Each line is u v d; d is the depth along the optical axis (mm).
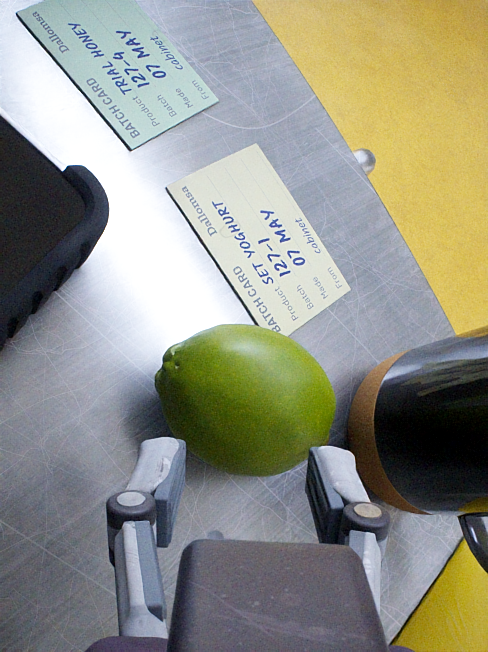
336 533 146
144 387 245
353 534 131
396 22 1635
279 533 269
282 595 62
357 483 154
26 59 228
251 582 64
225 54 276
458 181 1676
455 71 1742
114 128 244
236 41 279
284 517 271
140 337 245
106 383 237
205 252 262
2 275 189
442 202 1630
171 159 257
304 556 69
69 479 228
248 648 54
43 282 192
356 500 145
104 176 242
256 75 283
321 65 1467
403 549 302
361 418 267
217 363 201
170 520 144
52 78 233
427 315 323
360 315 300
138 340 245
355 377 296
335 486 150
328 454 166
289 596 62
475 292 1658
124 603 109
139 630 103
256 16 287
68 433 229
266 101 285
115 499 136
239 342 205
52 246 198
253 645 55
